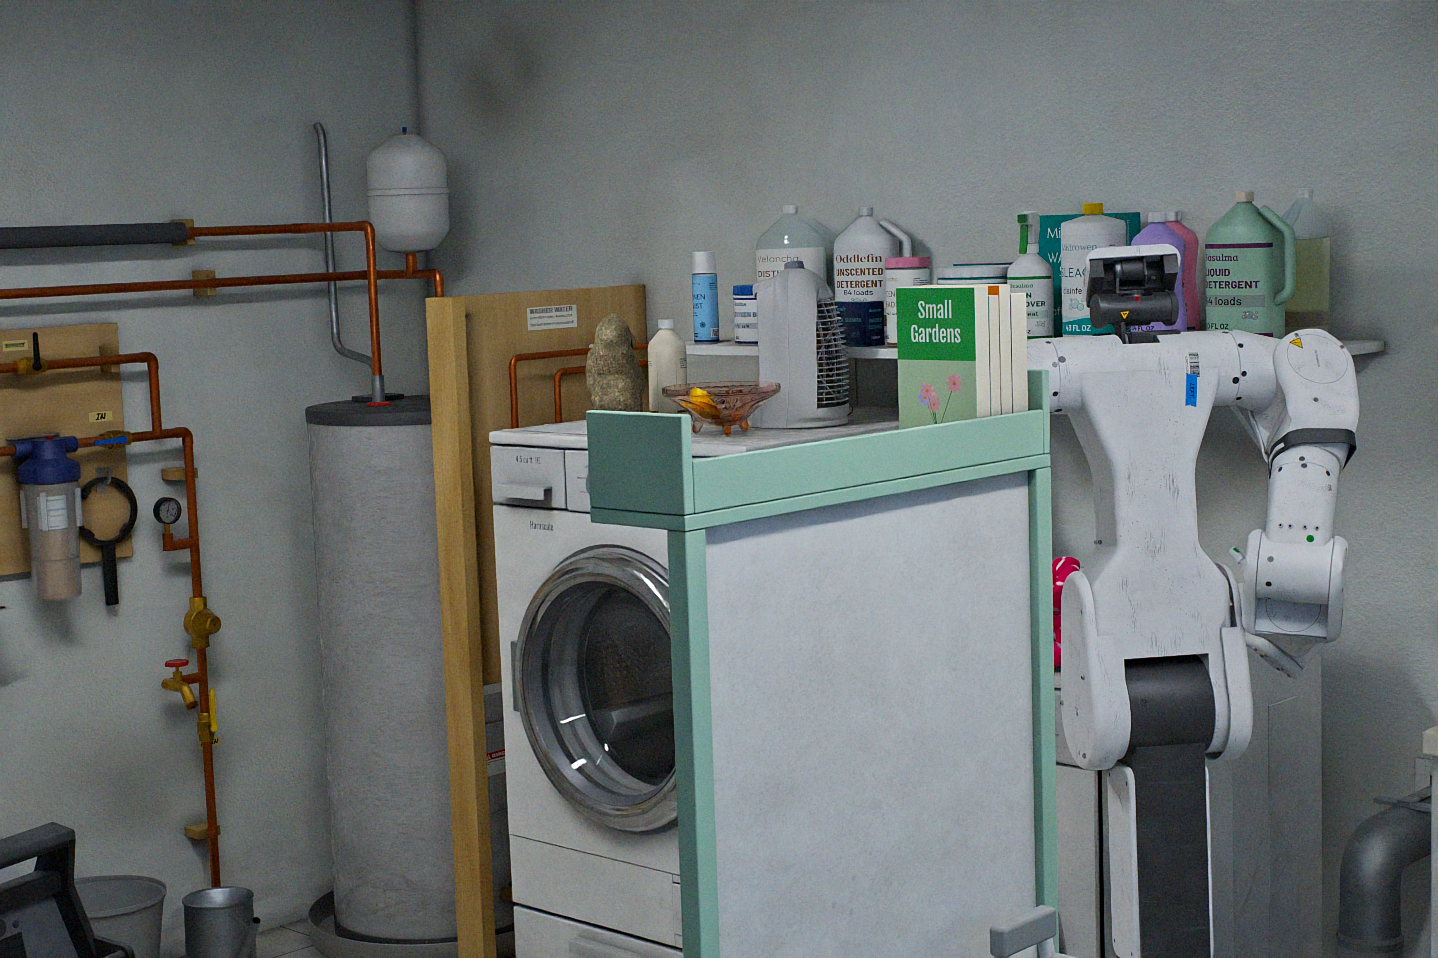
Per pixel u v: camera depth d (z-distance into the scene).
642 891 4.207
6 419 4.908
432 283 5.756
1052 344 2.946
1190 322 4.095
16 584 4.969
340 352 5.483
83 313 5.052
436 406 4.827
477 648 4.862
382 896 5.236
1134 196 4.281
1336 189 3.991
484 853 4.910
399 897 5.222
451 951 5.172
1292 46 4.019
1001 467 2.226
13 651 4.973
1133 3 4.235
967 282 4.122
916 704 2.165
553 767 4.273
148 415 5.190
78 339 5.025
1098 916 3.491
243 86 5.328
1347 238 3.987
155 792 5.260
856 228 4.607
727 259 5.032
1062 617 3.020
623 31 5.179
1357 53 3.935
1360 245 3.971
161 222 5.186
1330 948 4.169
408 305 5.727
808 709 2.048
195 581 5.212
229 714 5.399
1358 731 4.079
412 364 5.748
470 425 4.812
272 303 5.423
